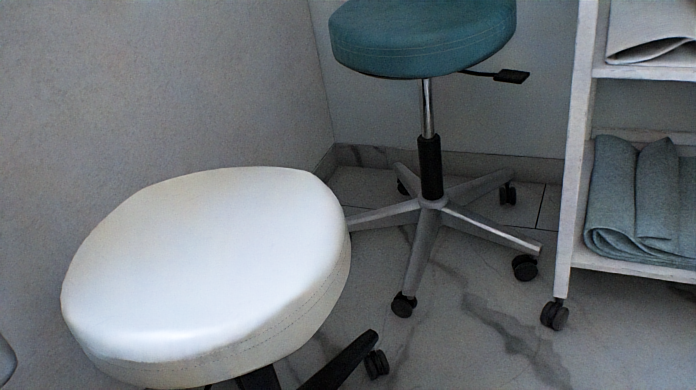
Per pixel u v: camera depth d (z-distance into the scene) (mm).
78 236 905
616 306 1177
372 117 1623
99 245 711
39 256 844
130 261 682
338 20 1052
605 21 966
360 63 1001
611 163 1164
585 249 1081
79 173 893
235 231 700
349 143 1712
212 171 816
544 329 1157
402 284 1316
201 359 567
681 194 1112
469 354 1135
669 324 1121
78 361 934
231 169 815
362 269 1377
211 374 581
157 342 569
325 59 1565
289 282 604
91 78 892
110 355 581
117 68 937
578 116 882
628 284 1218
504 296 1242
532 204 1478
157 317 594
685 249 995
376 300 1288
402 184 1567
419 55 945
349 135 1693
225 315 579
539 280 1265
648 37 807
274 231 681
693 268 996
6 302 802
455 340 1167
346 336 1218
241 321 572
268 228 690
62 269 885
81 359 939
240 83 1254
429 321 1217
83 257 696
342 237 671
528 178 1548
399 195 1598
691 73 787
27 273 829
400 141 1637
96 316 609
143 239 712
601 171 1150
